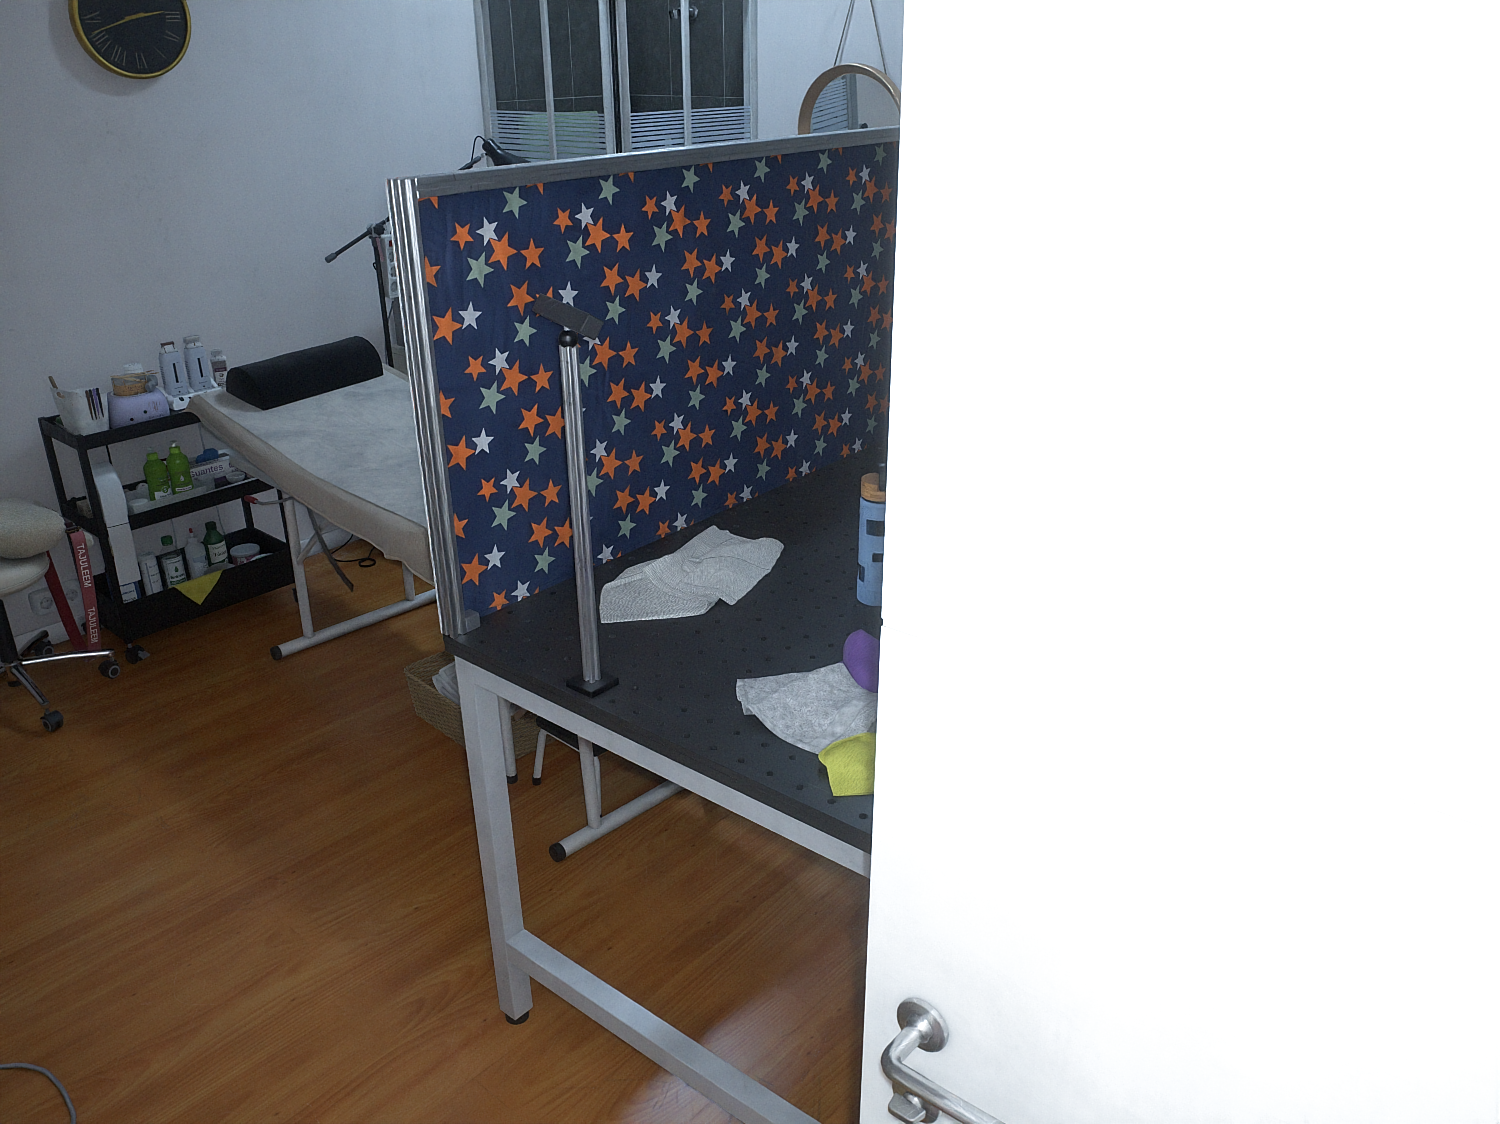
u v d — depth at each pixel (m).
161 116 3.712
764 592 2.160
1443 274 0.571
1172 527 0.707
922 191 0.748
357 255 4.366
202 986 2.447
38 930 2.602
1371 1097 0.736
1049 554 0.770
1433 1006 0.690
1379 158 0.573
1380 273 0.589
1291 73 0.587
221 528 4.234
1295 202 0.605
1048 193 0.693
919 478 0.820
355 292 4.400
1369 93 0.567
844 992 2.427
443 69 4.434
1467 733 0.630
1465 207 0.555
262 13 3.867
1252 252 0.627
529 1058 2.272
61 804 3.044
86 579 3.472
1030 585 0.787
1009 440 0.763
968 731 0.862
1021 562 0.786
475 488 1.994
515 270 1.943
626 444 2.253
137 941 2.572
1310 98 0.585
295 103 4.034
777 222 2.434
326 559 4.501
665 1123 2.131
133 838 2.912
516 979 2.307
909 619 0.865
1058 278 0.706
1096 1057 0.878
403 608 4.046
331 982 2.460
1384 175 0.574
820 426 2.739
